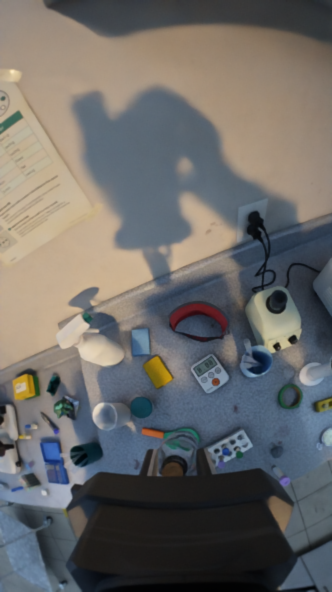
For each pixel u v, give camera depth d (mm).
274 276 596
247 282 615
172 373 559
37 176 236
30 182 238
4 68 82
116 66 141
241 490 74
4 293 403
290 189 416
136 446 496
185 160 302
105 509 64
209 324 591
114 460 488
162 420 513
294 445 409
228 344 557
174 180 332
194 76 174
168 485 83
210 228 470
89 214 334
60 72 123
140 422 522
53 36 74
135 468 470
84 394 708
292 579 391
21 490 573
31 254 354
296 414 441
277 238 548
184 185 347
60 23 61
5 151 179
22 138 177
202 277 605
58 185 264
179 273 560
